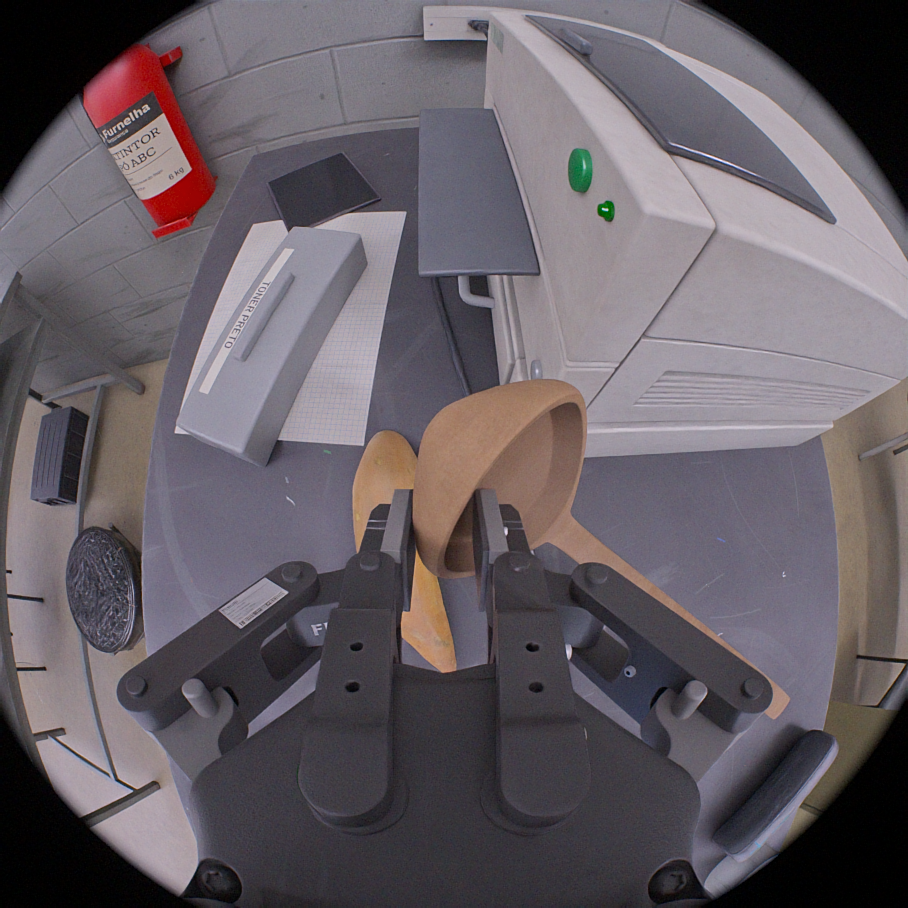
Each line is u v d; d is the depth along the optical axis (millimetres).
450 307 381
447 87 515
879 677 857
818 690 255
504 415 95
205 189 564
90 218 576
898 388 1352
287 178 447
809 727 240
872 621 971
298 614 85
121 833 669
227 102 450
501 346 326
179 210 548
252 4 239
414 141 476
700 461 337
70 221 544
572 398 117
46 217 476
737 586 302
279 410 329
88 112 229
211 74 367
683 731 52
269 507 327
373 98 528
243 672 68
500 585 87
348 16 327
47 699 870
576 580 87
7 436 571
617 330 155
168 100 335
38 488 1024
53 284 719
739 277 111
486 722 55
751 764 239
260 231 422
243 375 307
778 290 113
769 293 116
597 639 91
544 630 67
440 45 415
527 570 92
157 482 332
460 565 137
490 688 62
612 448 312
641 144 102
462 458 91
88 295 847
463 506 96
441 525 100
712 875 175
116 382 1169
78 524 996
